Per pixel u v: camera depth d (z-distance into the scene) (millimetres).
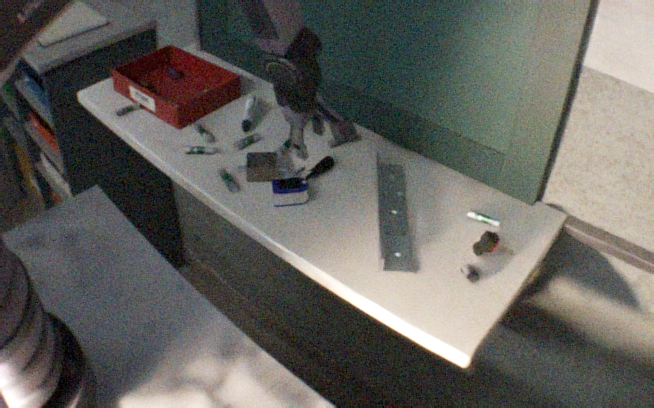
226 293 1746
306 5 1010
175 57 1160
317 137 1003
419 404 1392
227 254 1645
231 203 817
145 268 670
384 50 949
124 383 510
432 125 948
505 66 831
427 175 944
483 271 761
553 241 851
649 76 730
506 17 797
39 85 1398
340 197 866
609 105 783
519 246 814
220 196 827
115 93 1045
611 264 882
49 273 617
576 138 836
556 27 755
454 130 931
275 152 897
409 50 919
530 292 1009
